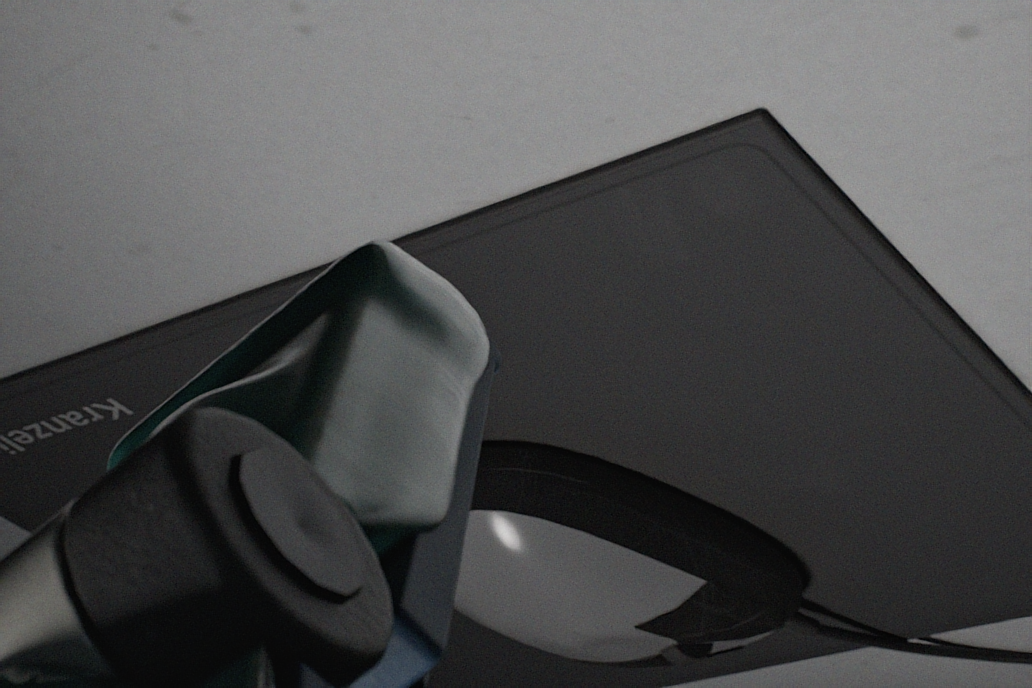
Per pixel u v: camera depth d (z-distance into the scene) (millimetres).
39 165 499
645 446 576
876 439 563
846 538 610
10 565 101
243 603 94
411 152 483
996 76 445
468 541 573
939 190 478
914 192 479
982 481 576
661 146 471
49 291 544
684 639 599
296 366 127
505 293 521
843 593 638
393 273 138
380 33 450
